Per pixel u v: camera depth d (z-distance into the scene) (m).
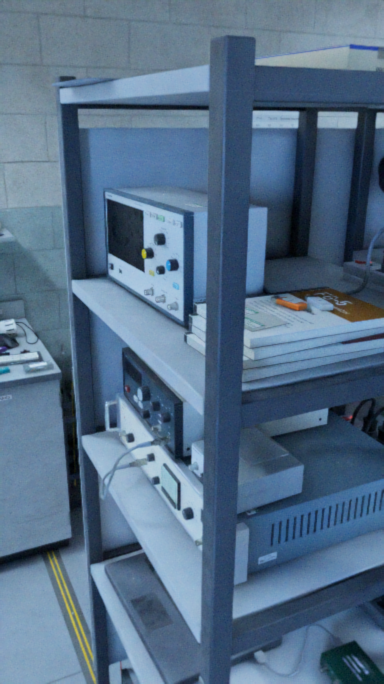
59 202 2.838
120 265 1.014
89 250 1.115
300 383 0.670
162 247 0.849
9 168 2.695
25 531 2.505
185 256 0.787
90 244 1.112
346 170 1.302
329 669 1.041
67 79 0.975
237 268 0.561
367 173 1.290
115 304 0.946
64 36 2.616
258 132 1.184
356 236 1.333
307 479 0.880
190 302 0.813
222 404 0.605
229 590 0.697
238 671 1.058
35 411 2.349
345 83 0.551
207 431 0.632
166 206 0.817
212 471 0.635
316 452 0.952
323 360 0.714
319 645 1.112
